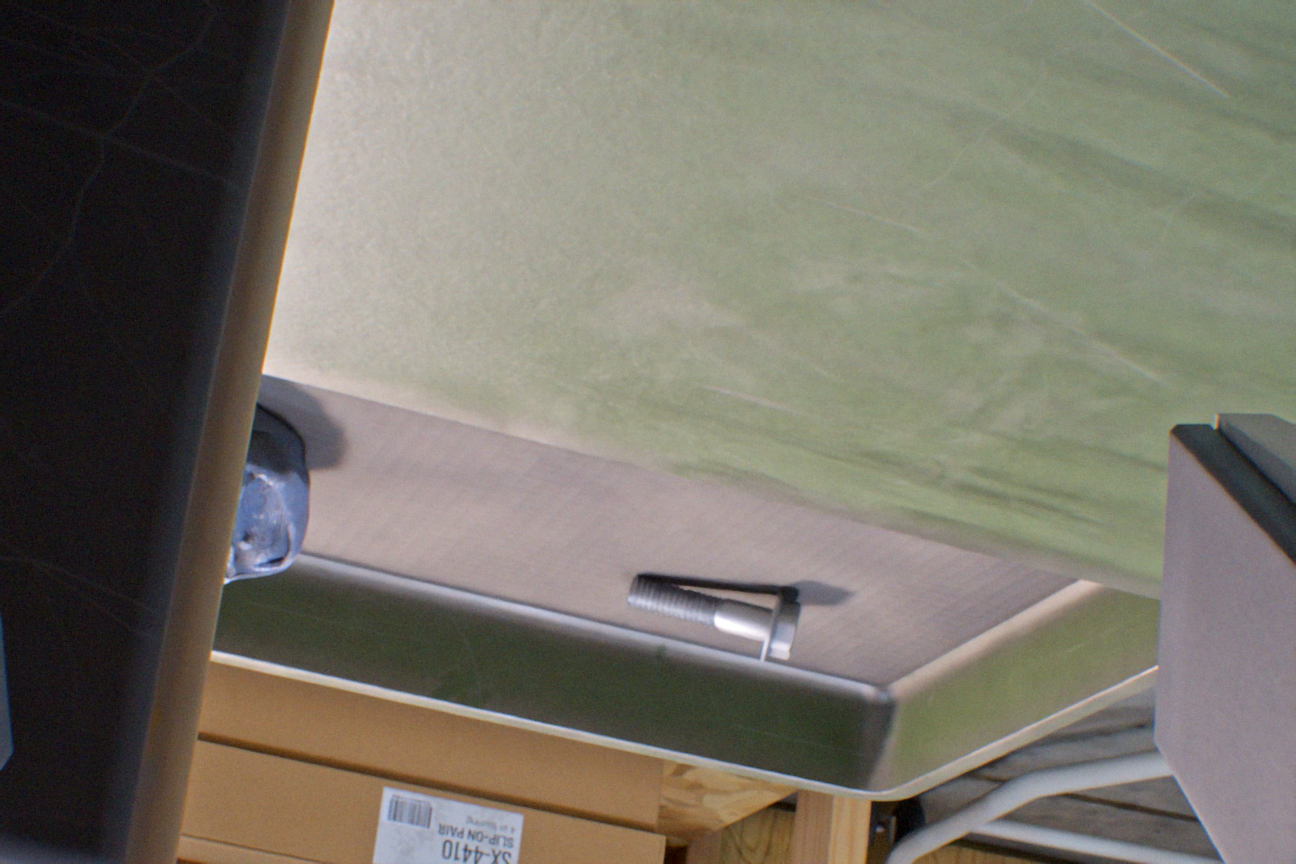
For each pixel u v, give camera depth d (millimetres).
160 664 174
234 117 185
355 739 2209
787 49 349
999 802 2484
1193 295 404
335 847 2167
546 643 739
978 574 669
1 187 177
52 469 172
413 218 411
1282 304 403
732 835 2759
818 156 377
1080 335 423
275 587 714
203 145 183
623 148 381
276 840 2151
